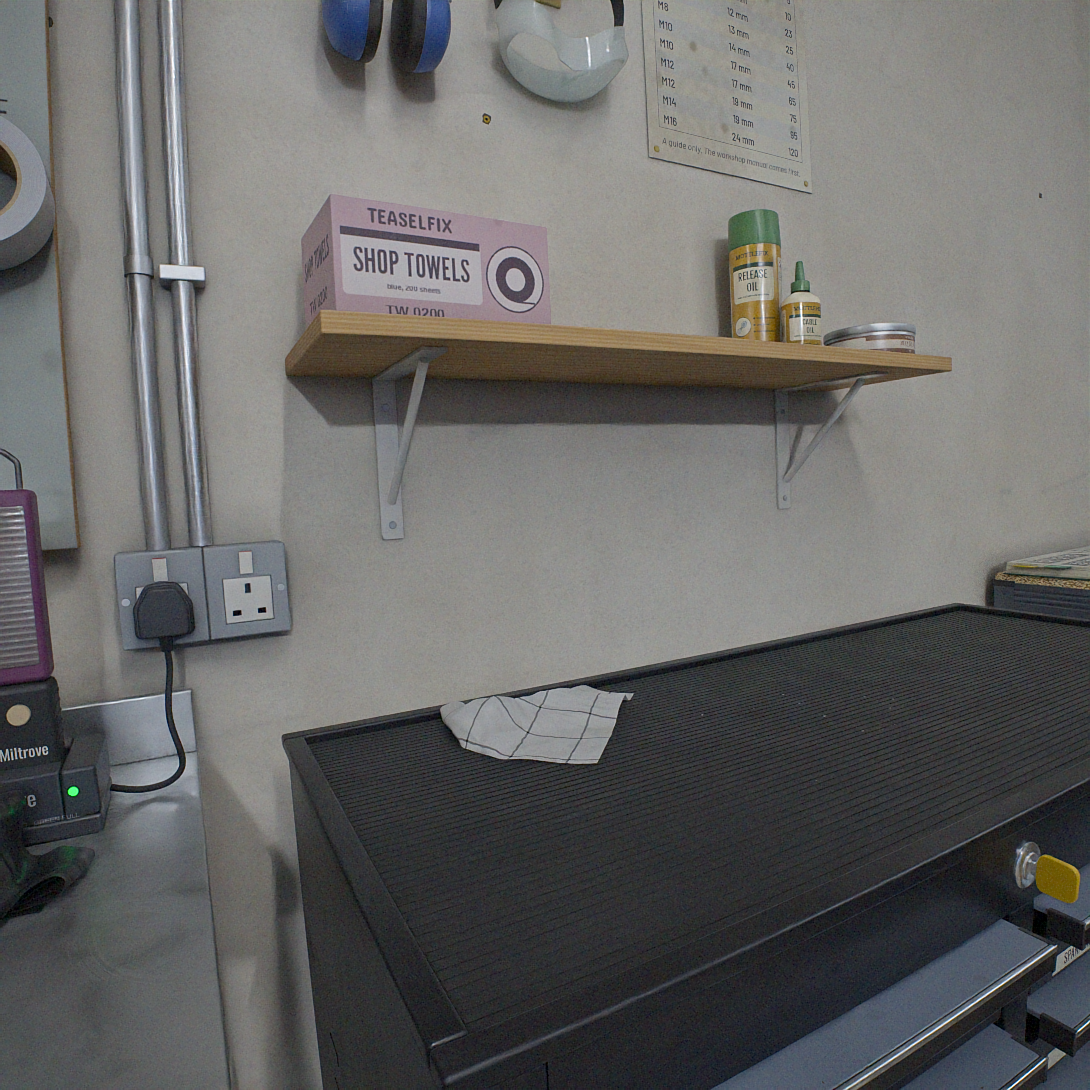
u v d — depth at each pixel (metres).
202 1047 0.292
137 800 0.550
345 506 0.738
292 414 0.709
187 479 0.651
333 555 0.734
